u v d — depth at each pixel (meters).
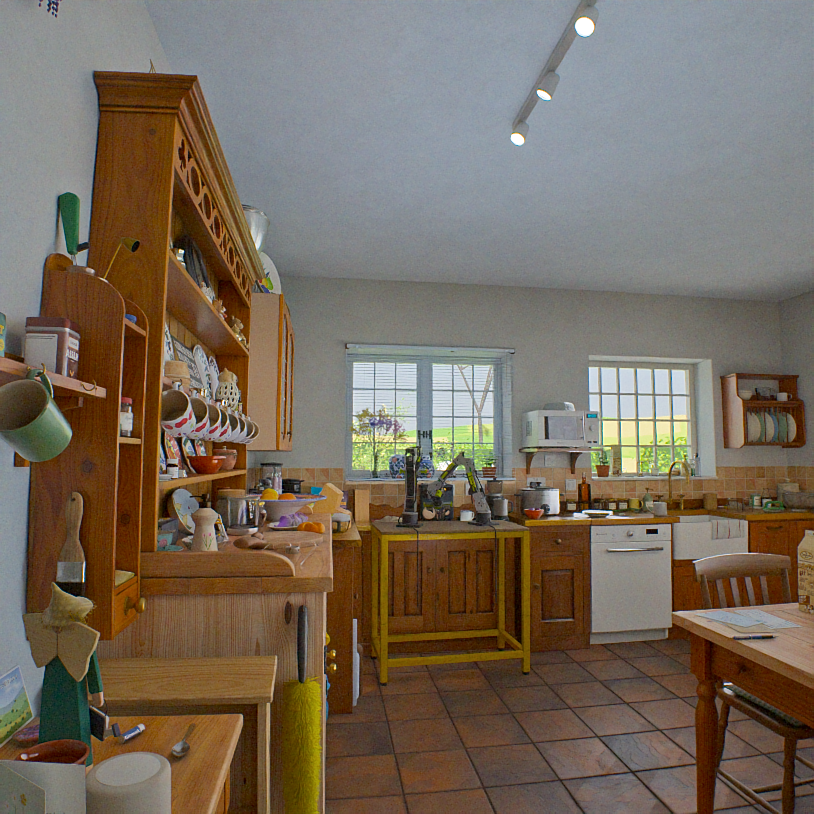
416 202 2.988
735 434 4.457
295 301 4.212
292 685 1.244
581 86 2.006
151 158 1.338
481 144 2.414
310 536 1.804
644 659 3.486
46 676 0.849
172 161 1.345
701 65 1.866
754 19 1.640
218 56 1.848
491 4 1.627
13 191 0.974
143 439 1.246
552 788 2.101
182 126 1.407
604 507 4.385
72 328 1.005
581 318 4.515
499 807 1.986
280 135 2.340
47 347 0.972
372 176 2.704
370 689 3.065
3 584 0.966
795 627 1.628
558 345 4.468
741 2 1.577
